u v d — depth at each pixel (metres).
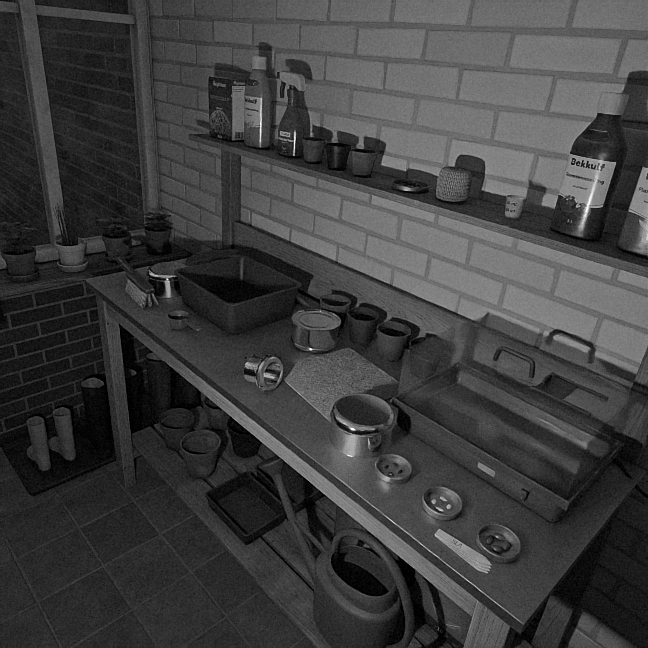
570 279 1.175
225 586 1.767
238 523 1.744
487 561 0.873
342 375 1.349
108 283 1.748
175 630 1.624
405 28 1.310
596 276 1.136
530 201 1.195
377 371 1.378
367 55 1.409
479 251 1.320
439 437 1.100
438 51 1.259
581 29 1.036
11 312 2.100
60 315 2.240
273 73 1.686
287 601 1.516
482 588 0.835
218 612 1.685
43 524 1.934
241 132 1.754
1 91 3.649
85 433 2.309
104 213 2.925
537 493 0.963
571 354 1.217
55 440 2.272
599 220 1.000
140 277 1.657
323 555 1.433
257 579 1.571
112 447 2.314
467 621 1.358
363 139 1.493
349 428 1.061
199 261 1.842
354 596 1.295
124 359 2.531
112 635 1.596
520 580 0.853
